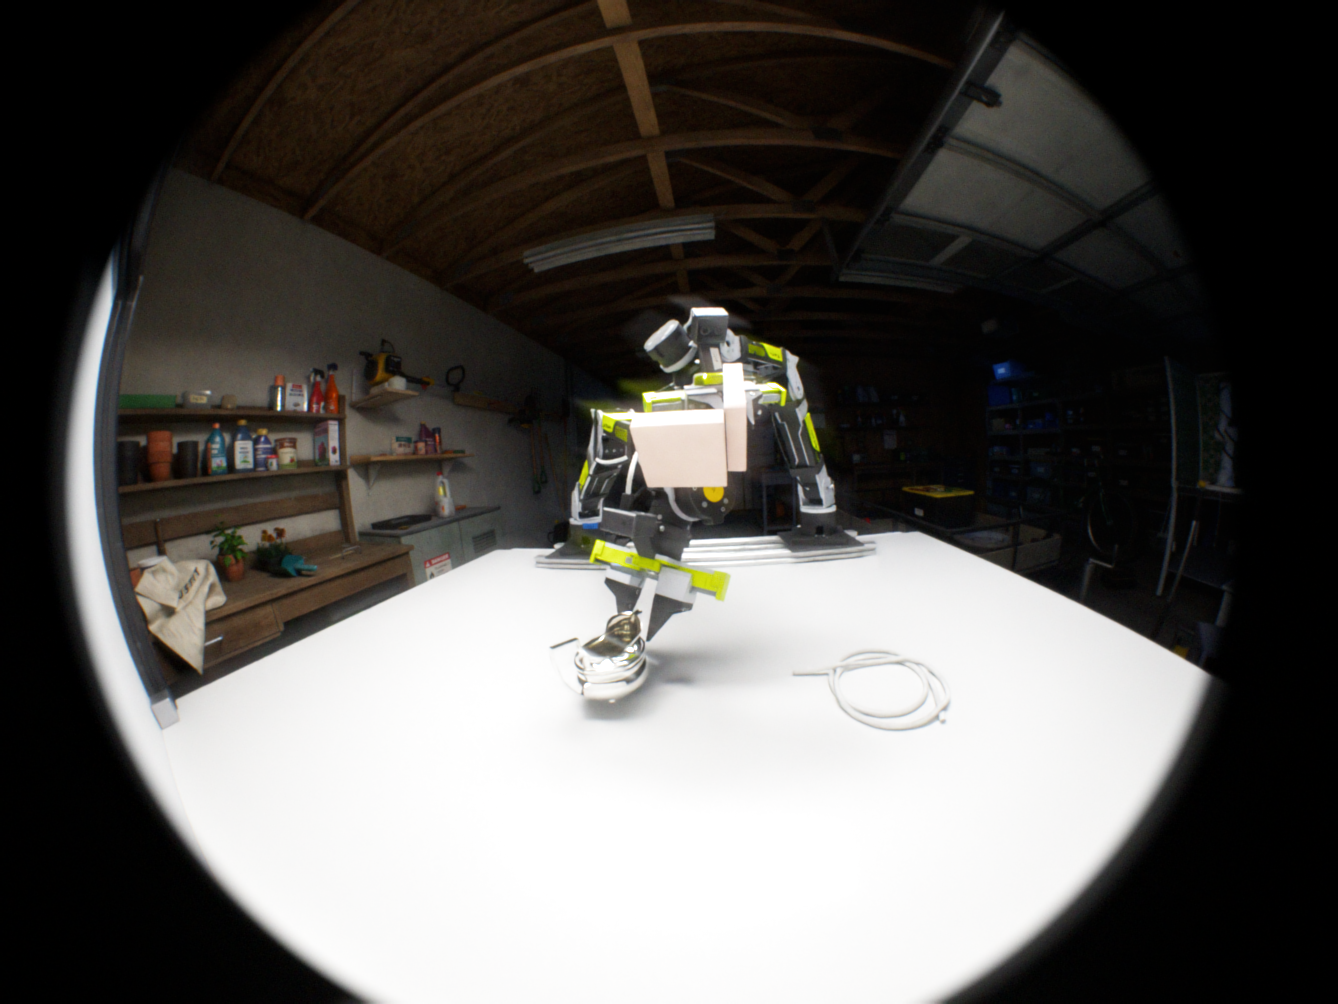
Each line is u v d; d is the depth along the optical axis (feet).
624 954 0.218
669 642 1.520
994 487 14.252
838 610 1.594
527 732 0.909
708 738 0.875
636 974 0.173
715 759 0.782
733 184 6.792
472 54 1.701
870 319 10.057
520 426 10.505
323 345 3.635
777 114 2.993
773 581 2.145
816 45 2.340
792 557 2.464
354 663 1.125
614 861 0.457
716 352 1.339
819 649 1.278
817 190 4.760
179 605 0.819
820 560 2.415
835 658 1.185
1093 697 0.338
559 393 13.556
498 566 2.879
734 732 0.887
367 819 0.398
